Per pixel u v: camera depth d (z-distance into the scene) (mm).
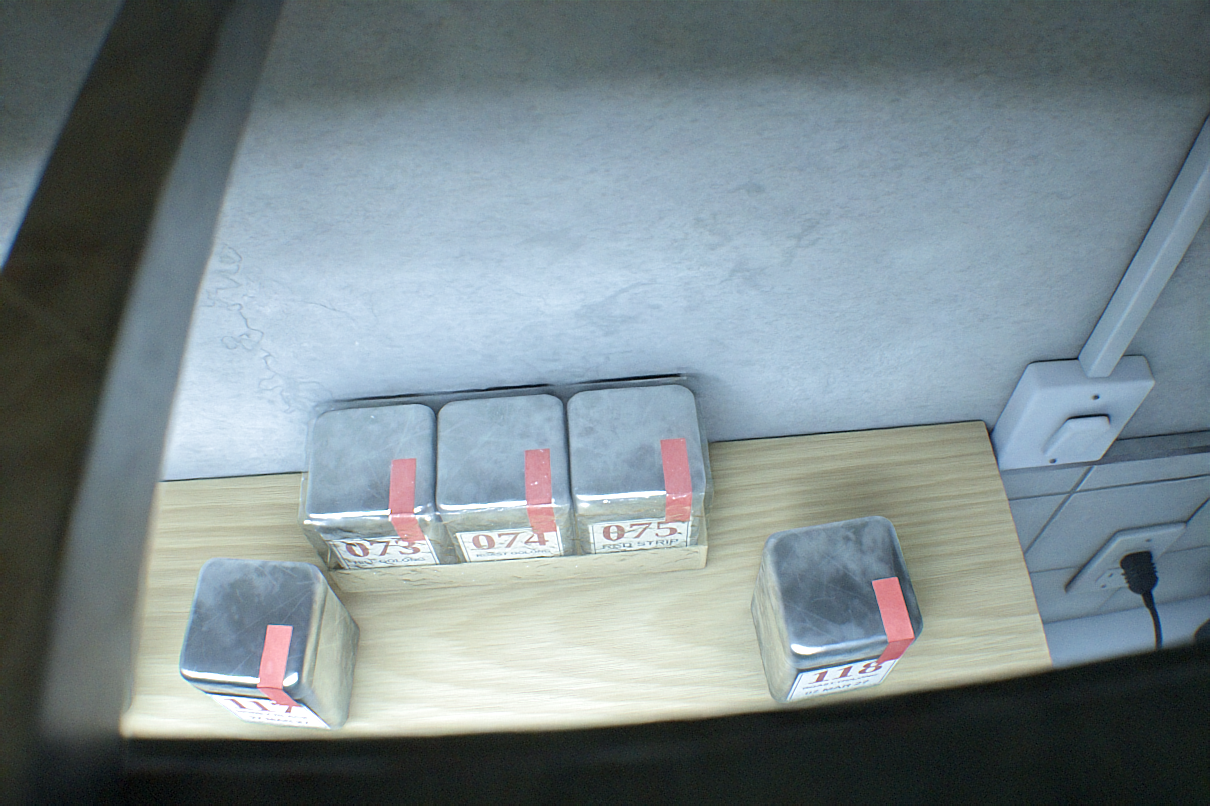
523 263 416
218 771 95
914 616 408
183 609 495
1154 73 342
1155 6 314
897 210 405
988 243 427
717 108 351
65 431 96
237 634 405
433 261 409
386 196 374
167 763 97
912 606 410
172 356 120
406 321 442
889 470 539
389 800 94
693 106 350
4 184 339
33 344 103
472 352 466
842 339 482
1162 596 876
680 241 412
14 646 82
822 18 319
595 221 398
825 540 429
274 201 369
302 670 399
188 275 126
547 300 438
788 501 530
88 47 293
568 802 94
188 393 473
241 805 93
